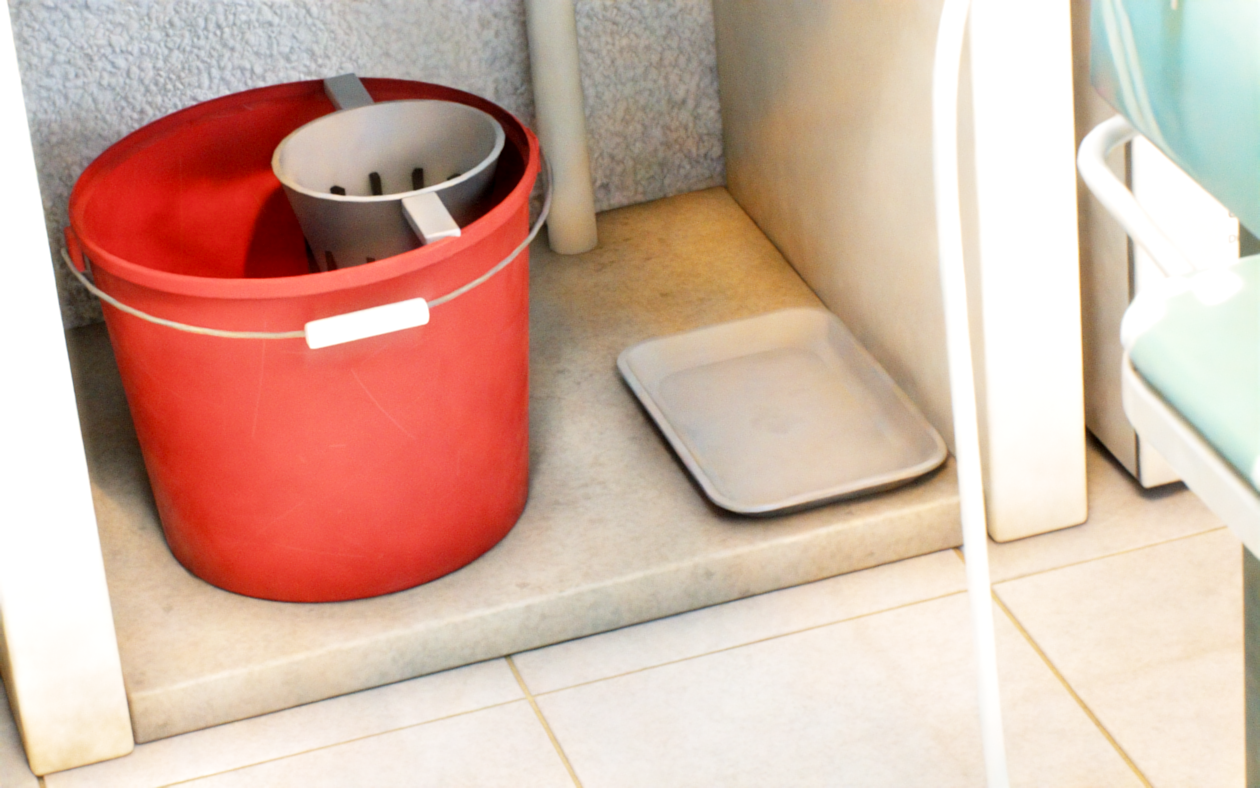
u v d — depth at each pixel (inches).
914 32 98.82
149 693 96.73
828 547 100.30
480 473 99.41
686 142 119.43
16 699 96.02
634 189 119.68
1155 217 98.17
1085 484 101.21
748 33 114.02
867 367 106.38
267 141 105.53
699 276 114.43
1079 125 100.79
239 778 95.42
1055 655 96.13
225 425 97.03
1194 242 98.81
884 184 104.07
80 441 92.82
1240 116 39.10
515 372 99.76
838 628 98.50
